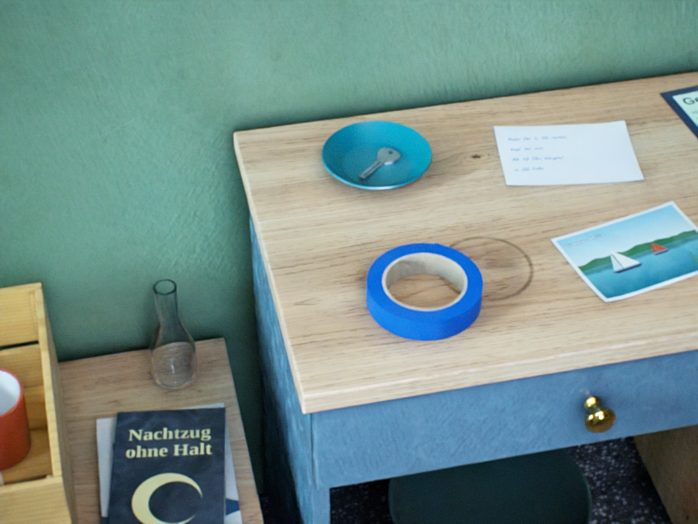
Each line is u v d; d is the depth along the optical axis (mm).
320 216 1472
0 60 1470
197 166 1617
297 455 1518
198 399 1710
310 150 1556
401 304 1336
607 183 1513
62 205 1612
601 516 2150
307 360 1317
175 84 1537
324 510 1450
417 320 1320
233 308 1777
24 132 1536
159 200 1638
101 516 1579
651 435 2026
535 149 1556
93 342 1763
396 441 1371
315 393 1286
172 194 1636
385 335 1342
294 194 1499
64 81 1504
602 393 1392
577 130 1583
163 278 1719
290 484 1646
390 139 1555
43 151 1557
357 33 1545
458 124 1592
